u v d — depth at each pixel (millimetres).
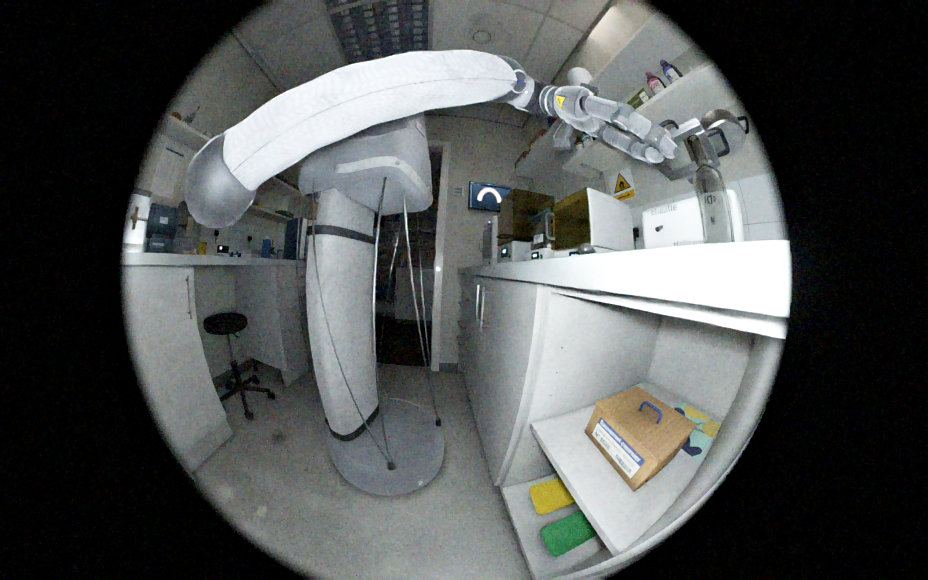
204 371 245
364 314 704
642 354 409
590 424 285
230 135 63
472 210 1578
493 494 437
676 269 77
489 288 759
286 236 1121
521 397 388
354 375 613
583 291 262
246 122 67
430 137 1518
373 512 293
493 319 679
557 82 836
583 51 441
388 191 527
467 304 1278
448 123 1527
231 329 521
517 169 1378
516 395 416
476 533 246
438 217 1542
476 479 528
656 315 410
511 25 445
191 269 248
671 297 81
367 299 728
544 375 368
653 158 115
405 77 128
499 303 625
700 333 232
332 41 426
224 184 82
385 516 288
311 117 110
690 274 64
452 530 262
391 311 3359
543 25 377
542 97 205
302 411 738
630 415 213
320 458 475
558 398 376
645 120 89
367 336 724
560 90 157
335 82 99
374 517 270
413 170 503
